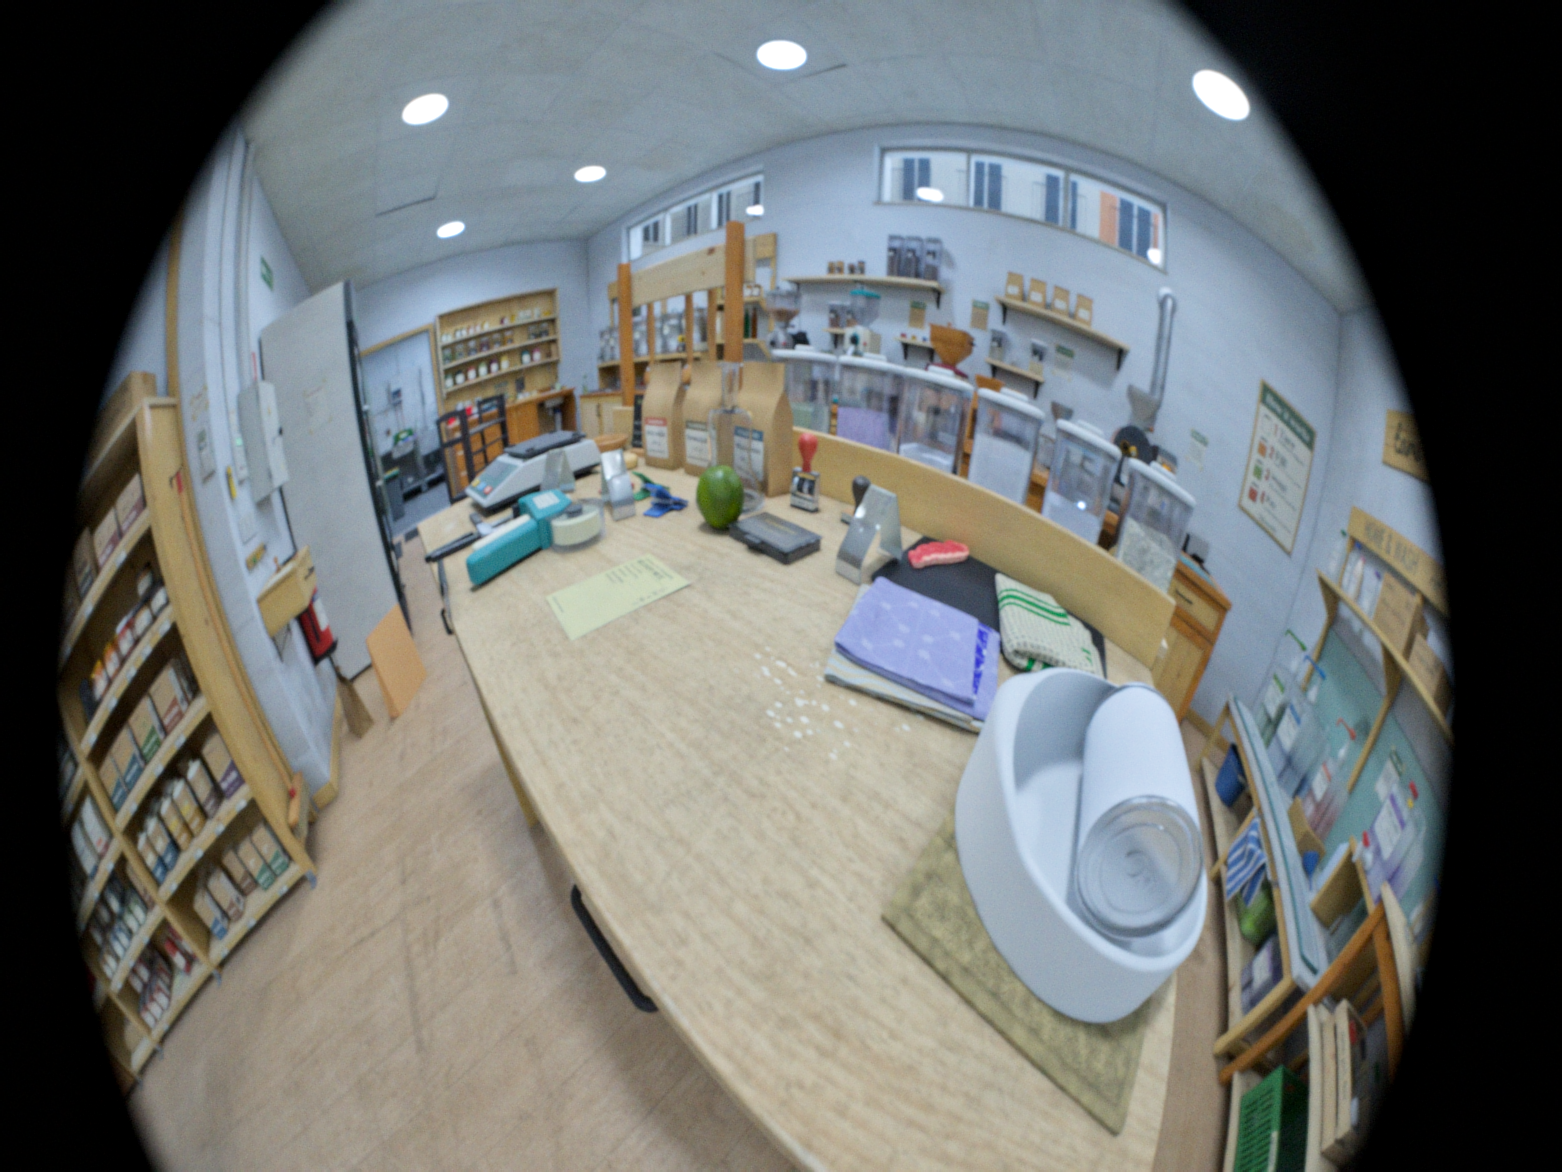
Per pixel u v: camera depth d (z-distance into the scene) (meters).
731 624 0.399
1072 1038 0.145
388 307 2.451
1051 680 0.232
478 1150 0.614
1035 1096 0.135
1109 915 0.163
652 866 0.227
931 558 0.510
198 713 0.411
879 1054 0.161
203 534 0.395
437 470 5.582
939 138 1.411
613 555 0.513
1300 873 0.446
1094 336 1.421
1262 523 0.956
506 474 0.696
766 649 0.372
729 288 0.694
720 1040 0.167
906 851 0.237
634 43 0.807
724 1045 0.165
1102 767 0.177
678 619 0.404
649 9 0.586
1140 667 0.401
